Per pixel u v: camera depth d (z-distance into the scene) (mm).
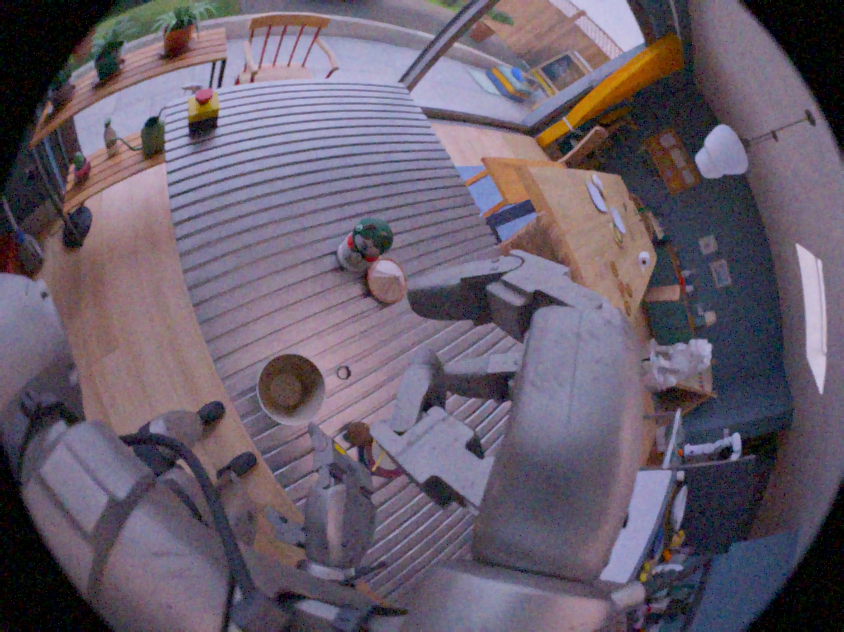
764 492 2140
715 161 834
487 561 54
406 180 677
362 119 657
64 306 551
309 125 556
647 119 2895
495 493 63
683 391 3700
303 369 427
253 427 389
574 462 55
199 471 55
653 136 2956
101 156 517
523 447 64
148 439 58
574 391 65
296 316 470
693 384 3117
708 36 650
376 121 670
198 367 956
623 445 53
